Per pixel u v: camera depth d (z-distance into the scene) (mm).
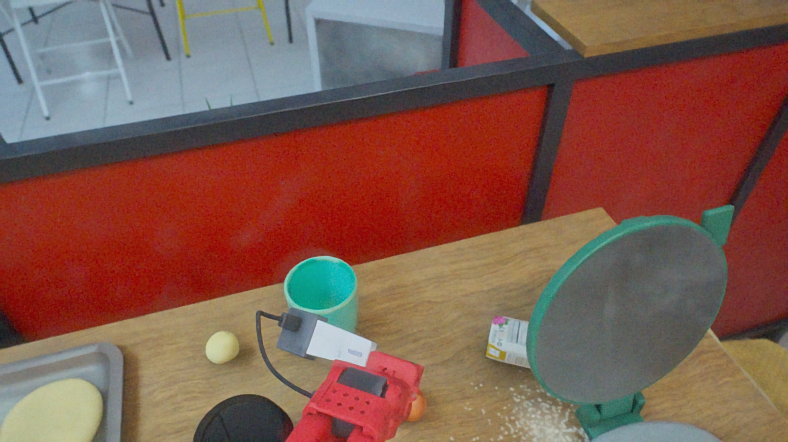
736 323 1489
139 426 603
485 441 589
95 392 617
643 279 483
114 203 671
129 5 3433
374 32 1350
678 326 526
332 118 670
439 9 1356
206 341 680
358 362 468
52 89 2737
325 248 831
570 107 792
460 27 1029
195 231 736
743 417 606
